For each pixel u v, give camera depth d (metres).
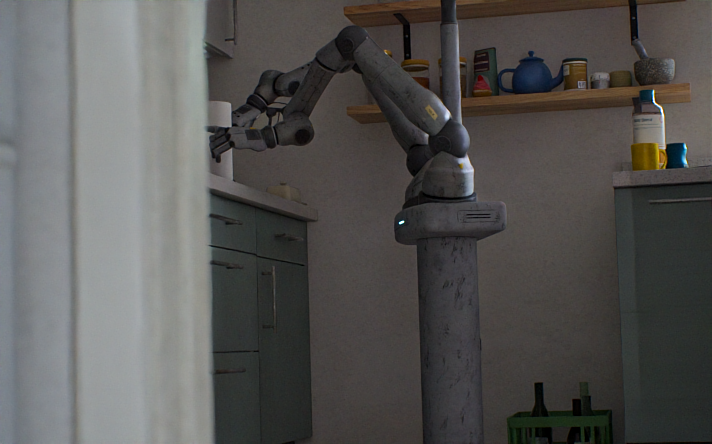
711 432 4.078
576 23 4.846
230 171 4.128
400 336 4.893
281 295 4.643
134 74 1.161
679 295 4.129
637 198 4.179
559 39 4.854
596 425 4.303
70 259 1.179
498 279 4.834
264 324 4.447
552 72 4.850
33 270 1.186
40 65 1.200
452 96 4.158
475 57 4.853
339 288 4.956
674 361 4.117
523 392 4.784
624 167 4.750
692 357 4.107
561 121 4.830
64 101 1.192
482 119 4.891
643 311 4.149
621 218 4.185
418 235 3.993
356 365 4.920
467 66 4.918
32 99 1.199
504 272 4.831
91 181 1.161
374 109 4.763
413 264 4.904
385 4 4.784
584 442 4.307
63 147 1.189
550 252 4.802
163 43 1.195
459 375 4.024
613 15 4.820
